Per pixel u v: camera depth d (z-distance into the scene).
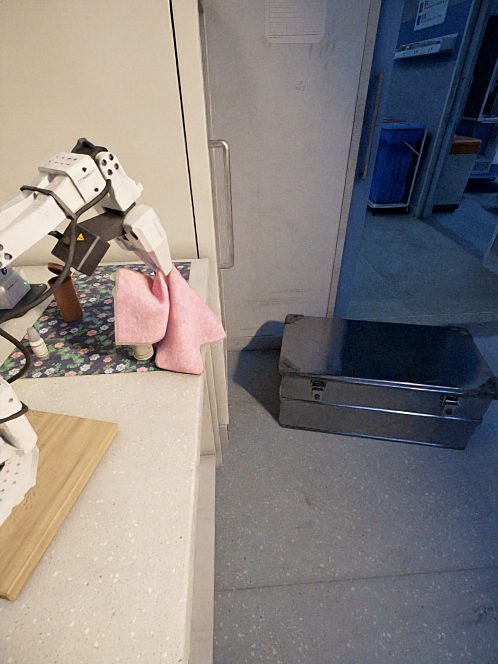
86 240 0.352
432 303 2.352
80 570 0.308
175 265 0.827
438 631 0.950
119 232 0.385
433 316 2.222
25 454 0.371
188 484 0.372
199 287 0.737
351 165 1.425
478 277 2.649
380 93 1.293
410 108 3.854
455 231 3.465
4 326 0.629
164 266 0.446
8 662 0.259
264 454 1.416
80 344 0.578
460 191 3.809
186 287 0.493
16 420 0.339
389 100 4.324
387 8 1.192
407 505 1.235
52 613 0.283
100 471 0.387
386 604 1.002
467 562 1.085
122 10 0.603
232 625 0.970
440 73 3.299
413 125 3.412
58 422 0.424
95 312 0.660
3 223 0.310
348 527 1.177
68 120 0.693
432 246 3.162
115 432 0.423
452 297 2.412
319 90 1.272
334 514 1.214
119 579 0.301
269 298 1.785
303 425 1.499
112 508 0.353
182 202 0.801
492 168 4.821
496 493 1.264
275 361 1.891
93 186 0.325
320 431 1.495
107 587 0.297
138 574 0.304
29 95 0.665
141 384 0.499
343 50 1.208
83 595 0.292
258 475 1.341
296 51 1.201
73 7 0.597
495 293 2.446
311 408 1.428
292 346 1.440
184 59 0.650
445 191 3.798
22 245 0.291
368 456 1.399
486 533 1.153
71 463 0.377
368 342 1.453
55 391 0.491
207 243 0.865
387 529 1.170
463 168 3.665
